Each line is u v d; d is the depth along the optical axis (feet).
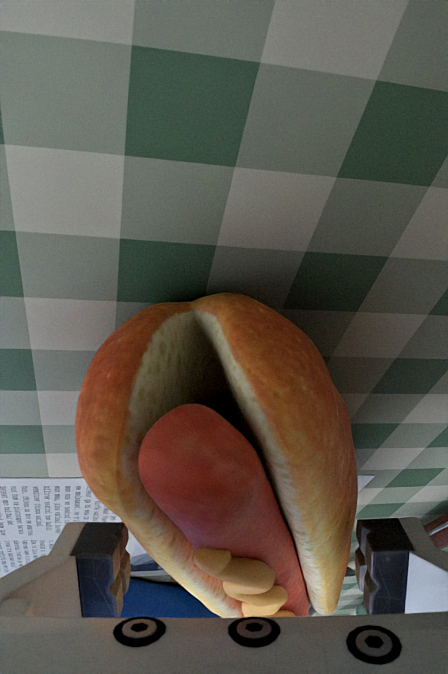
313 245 0.367
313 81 0.276
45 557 0.406
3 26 0.238
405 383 0.526
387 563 0.412
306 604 0.585
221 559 0.327
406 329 0.456
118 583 0.432
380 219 0.355
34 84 0.261
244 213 0.338
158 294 0.388
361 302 0.420
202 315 0.358
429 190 0.340
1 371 0.439
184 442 0.273
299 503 0.330
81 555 0.410
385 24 0.256
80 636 0.285
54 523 0.711
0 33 0.240
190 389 0.380
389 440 0.625
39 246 0.341
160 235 0.345
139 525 0.330
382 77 0.278
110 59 0.256
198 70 0.265
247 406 0.302
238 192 0.325
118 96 0.271
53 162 0.296
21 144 0.285
